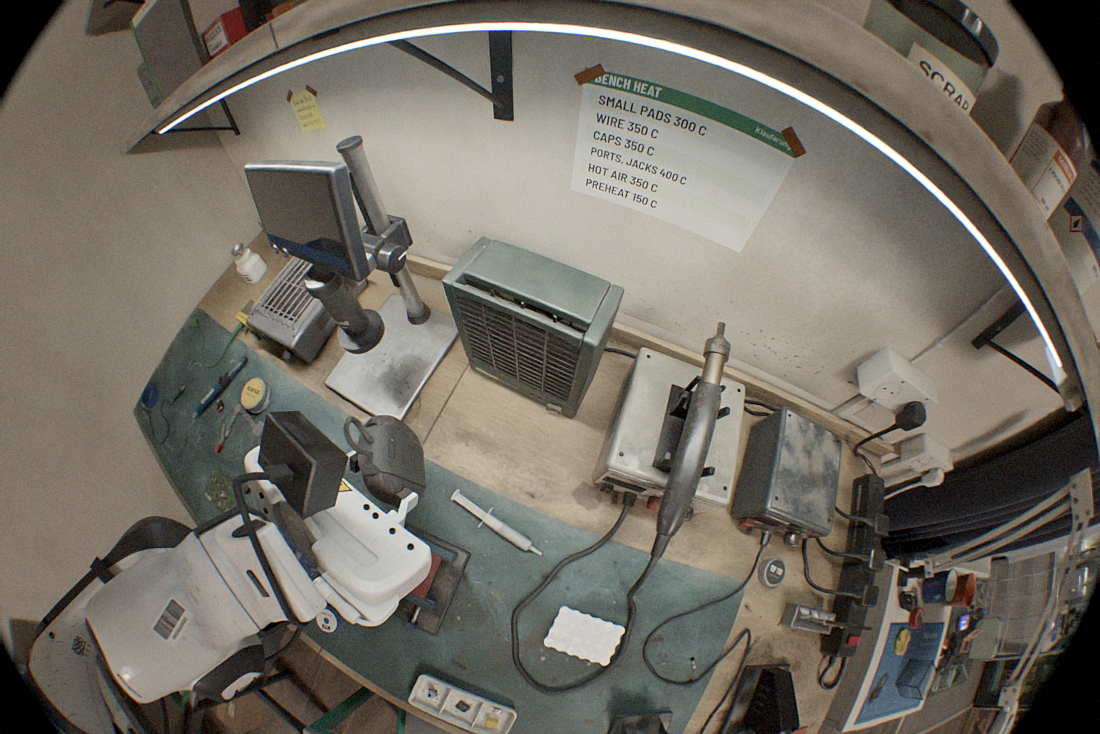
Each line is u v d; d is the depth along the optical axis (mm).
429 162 392
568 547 380
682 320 460
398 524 250
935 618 261
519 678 297
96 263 262
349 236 231
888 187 165
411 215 502
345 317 353
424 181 426
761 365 454
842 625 221
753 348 434
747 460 410
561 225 410
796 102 165
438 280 580
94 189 191
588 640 317
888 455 441
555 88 254
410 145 374
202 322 546
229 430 350
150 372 484
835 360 364
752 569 345
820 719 201
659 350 492
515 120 301
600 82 233
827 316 320
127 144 180
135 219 329
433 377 490
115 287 332
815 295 309
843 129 156
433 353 494
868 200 189
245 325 516
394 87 295
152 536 135
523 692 287
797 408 443
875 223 200
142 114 217
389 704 734
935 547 398
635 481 333
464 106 301
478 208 438
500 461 434
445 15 84
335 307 334
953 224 132
